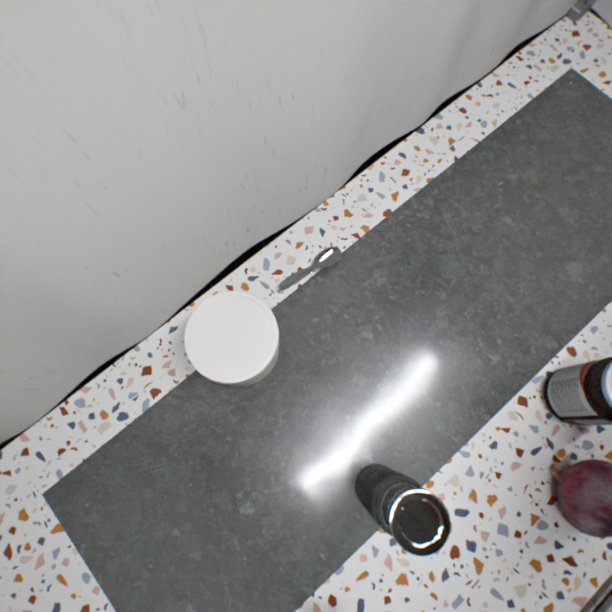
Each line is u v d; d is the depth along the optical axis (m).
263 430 0.514
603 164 0.614
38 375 0.448
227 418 0.517
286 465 0.503
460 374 0.532
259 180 0.453
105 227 0.340
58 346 0.433
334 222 0.590
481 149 0.621
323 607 0.464
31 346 0.401
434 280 0.566
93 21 0.219
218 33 0.277
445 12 0.443
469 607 0.463
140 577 0.471
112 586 0.469
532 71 0.661
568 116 0.637
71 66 0.228
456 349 0.540
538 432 0.513
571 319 0.551
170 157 0.336
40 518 0.488
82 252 0.340
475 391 0.526
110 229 0.346
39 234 0.294
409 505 0.313
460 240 0.582
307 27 0.318
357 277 0.567
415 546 0.305
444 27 0.464
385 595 0.467
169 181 0.356
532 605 0.464
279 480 0.498
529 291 0.562
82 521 0.486
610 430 0.514
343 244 0.581
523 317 0.552
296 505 0.491
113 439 0.511
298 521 0.486
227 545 0.480
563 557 0.477
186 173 0.365
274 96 0.358
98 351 0.499
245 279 0.567
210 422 0.516
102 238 0.346
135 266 0.411
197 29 0.265
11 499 0.494
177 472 0.501
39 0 0.195
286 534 0.483
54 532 0.484
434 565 0.475
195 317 0.468
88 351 0.484
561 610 0.463
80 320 0.414
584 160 0.616
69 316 0.396
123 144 0.292
